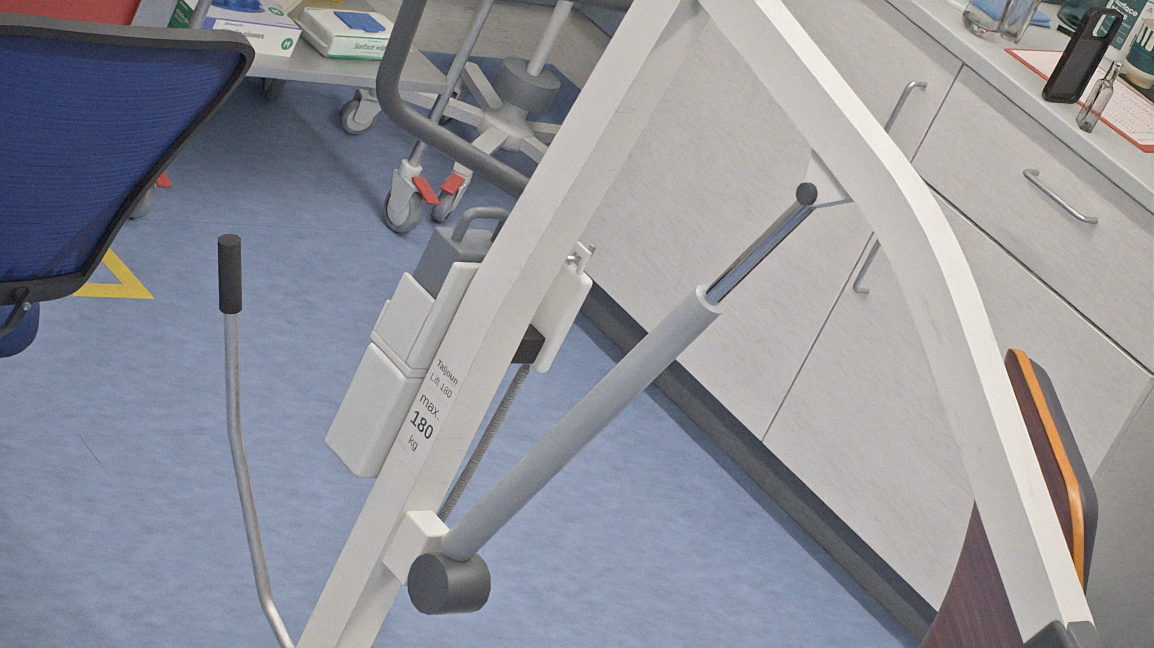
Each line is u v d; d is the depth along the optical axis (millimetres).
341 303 5659
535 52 6265
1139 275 5077
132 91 3864
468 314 3943
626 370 3764
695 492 5604
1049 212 5202
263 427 5154
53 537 4614
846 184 3526
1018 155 5248
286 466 5076
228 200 5828
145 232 5576
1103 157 5114
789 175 5599
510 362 3989
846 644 5353
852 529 5485
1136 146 5212
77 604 4491
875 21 5467
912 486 5394
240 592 4698
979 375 3393
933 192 5373
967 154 5323
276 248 5740
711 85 5733
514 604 5004
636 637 5076
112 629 4474
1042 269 5210
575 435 3829
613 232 5899
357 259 5842
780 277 5609
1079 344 5156
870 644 5390
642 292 5845
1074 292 5165
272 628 4218
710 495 5619
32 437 4828
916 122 5400
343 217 5973
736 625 5249
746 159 5670
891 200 3481
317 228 5884
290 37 5673
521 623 4963
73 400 4974
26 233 3965
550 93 6266
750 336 5657
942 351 3428
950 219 5346
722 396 5702
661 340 3726
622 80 3763
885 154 3509
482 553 5100
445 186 6060
